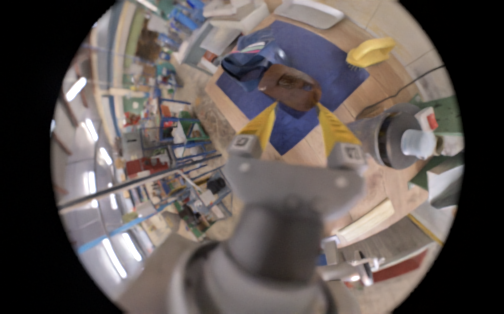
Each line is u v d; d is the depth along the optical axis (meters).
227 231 2.252
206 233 3.279
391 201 0.118
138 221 0.841
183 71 1.812
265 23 0.175
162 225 1.187
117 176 1.788
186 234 1.469
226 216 1.027
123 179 1.930
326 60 0.153
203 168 1.922
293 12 0.117
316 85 0.089
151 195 1.372
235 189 0.058
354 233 0.188
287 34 0.166
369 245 0.247
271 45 0.146
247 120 0.309
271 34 0.183
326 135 0.084
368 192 0.169
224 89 0.317
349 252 0.332
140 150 0.638
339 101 0.175
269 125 0.120
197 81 1.555
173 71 1.985
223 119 1.401
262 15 0.200
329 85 0.175
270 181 0.054
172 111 2.393
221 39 0.331
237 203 1.669
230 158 0.078
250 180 0.058
